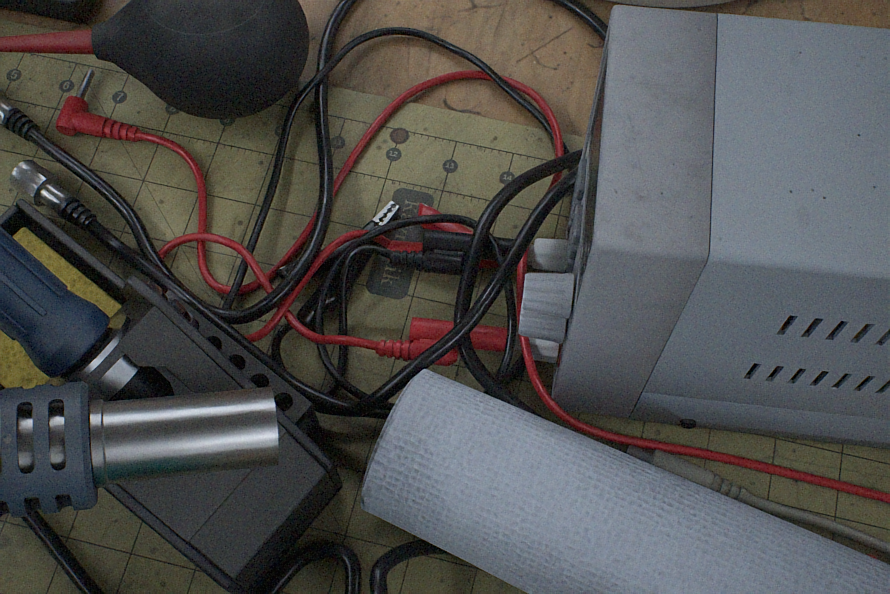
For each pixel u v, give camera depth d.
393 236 0.457
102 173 0.470
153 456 0.309
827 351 0.330
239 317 0.426
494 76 0.483
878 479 0.414
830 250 0.282
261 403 0.319
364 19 0.504
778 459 0.418
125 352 0.339
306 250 0.432
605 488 0.361
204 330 0.411
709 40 0.307
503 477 0.362
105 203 0.464
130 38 0.441
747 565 0.350
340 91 0.485
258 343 0.438
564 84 0.489
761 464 0.413
